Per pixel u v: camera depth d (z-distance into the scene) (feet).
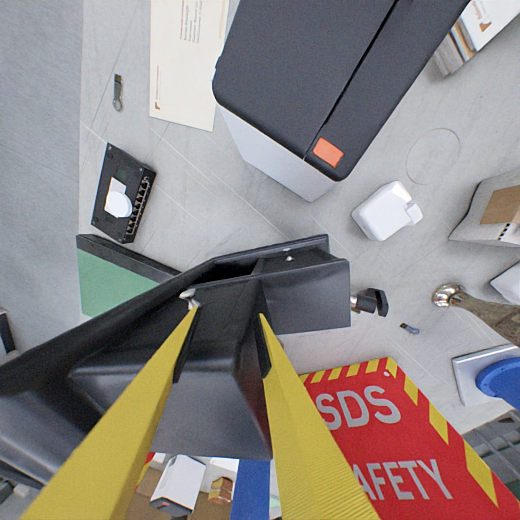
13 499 4.355
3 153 3.245
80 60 2.547
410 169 0.631
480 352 0.890
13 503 4.309
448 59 0.491
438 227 0.695
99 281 0.912
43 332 5.336
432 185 0.642
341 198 0.697
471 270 0.744
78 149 3.062
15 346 5.873
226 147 0.674
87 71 0.624
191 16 0.534
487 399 0.988
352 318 0.910
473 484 0.486
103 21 0.564
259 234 0.794
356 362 1.028
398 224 0.619
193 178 0.732
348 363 1.038
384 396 0.801
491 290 0.768
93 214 0.771
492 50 0.490
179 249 0.870
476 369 0.911
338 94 0.313
